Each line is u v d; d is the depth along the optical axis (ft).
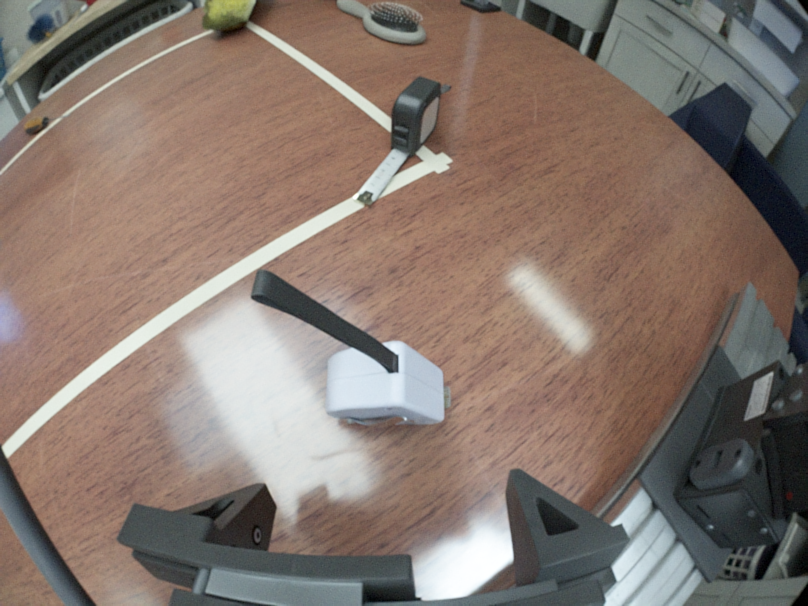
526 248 0.994
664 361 0.855
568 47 1.706
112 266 0.916
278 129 1.185
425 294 0.916
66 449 0.661
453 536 0.666
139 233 0.972
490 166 1.135
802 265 2.498
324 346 0.846
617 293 0.945
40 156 1.199
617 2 3.724
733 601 1.150
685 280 0.984
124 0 1.895
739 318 0.778
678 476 0.574
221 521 0.308
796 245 2.510
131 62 1.575
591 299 0.932
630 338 0.884
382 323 0.877
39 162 1.176
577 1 3.967
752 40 1.998
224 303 0.881
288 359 0.827
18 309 0.824
